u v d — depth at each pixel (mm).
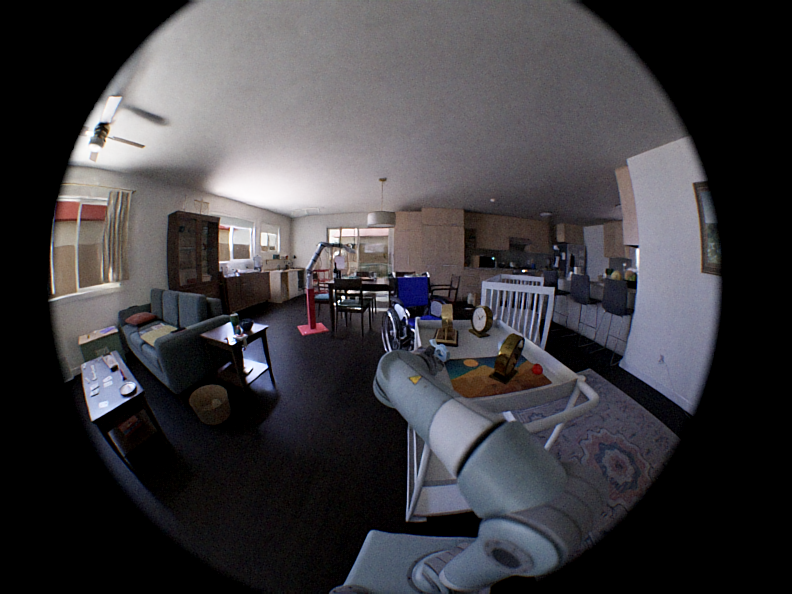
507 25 302
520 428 102
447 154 2110
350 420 1182
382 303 4893
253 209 4001
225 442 714
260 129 1364
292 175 2658
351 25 470
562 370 381
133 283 1208
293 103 1123
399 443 980
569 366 1473
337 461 815
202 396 944
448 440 124
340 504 531
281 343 2371
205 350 1167
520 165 2014
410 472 663
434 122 1490
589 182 1739
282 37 450
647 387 515
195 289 2201
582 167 1474
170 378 756
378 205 4825
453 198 3960
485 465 85
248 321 1423
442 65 781
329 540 313
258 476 575
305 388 1508
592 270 4081
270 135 1514
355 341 2611
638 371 742
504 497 60
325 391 1501
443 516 449
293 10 273
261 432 913
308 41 540
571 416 197
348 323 3352
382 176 2953
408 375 228
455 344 682
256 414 1067
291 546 228
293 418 1122
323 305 4572
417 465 463
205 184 2193
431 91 1070
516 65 589
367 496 595
